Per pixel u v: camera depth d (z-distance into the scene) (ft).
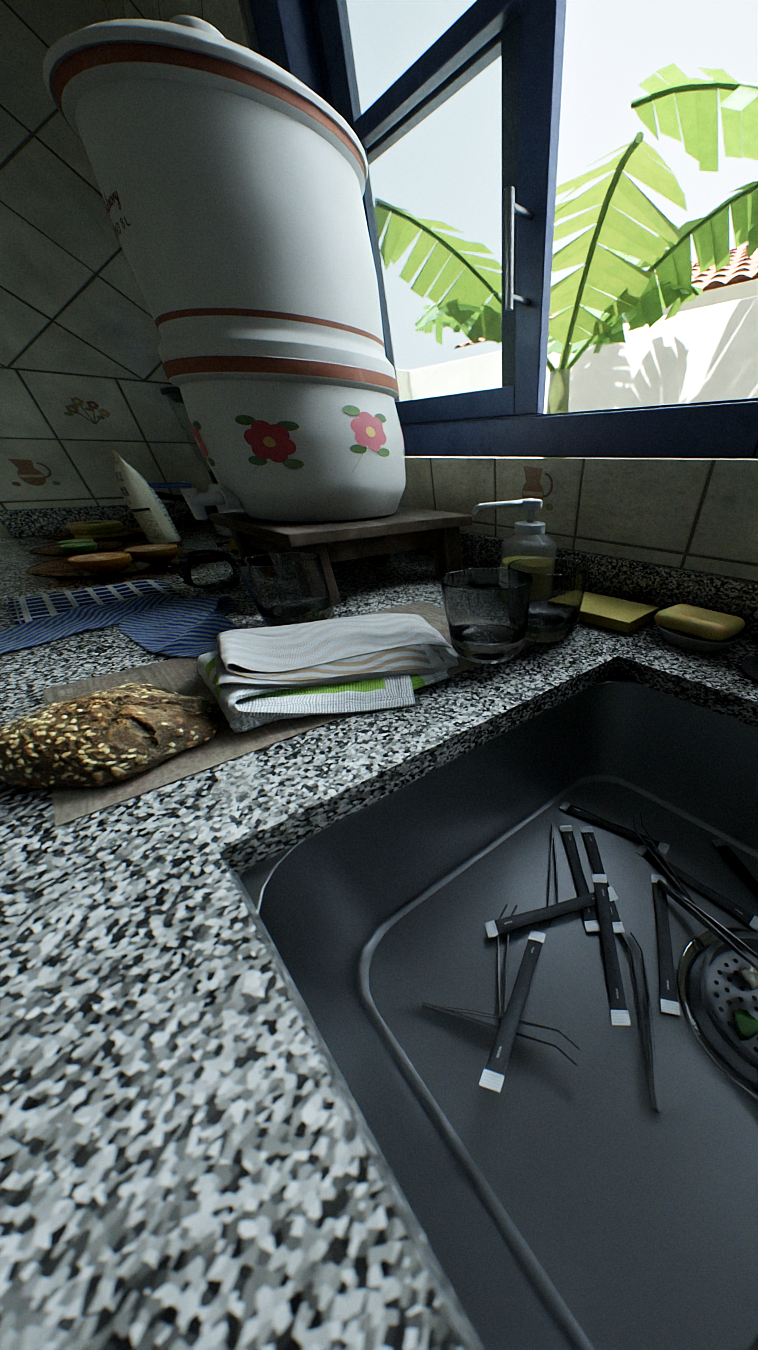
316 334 1.336
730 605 1.508
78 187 2.692
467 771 1.075
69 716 0.821
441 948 1.040
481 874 1.226
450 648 1.393
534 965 0.978
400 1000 0.940
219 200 1.101
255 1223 0.347
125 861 0.656
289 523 1.713
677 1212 0.678
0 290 2.682
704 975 0.936
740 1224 0.668
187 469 3.719
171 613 1.649
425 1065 0.839
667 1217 0.673
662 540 1.634
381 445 1.637
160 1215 0.351
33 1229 0.344
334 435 1.493
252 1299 0.316
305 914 0.814
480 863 1.259
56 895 0.604
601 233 5.586
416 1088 0.804
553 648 1.408
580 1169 0.718
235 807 0.759
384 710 1.054
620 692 1.389
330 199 1.216
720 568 1.532
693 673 1.251
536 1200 0.688
